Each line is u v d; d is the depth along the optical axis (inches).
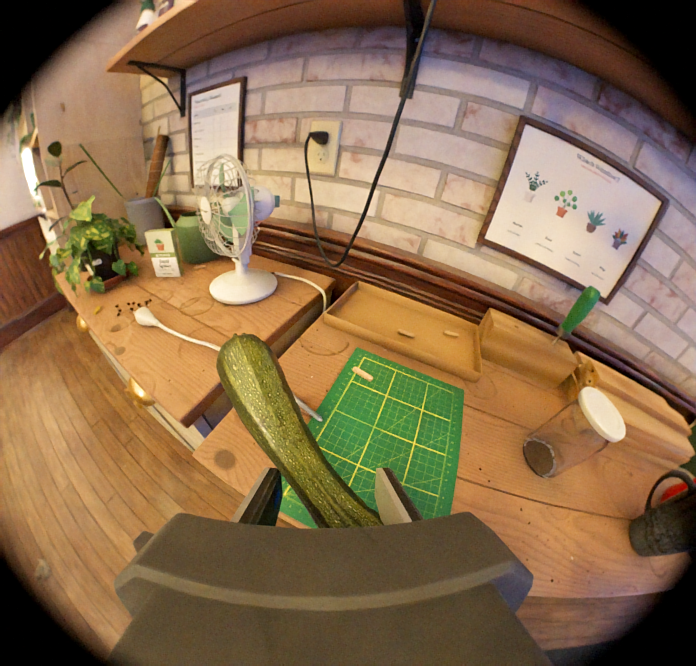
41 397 28.31
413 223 16.29
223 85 12.94
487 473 8.49
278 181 18.14
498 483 8.10
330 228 19.32
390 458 8.68
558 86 6.45
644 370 11.66
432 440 9.53
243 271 15.71
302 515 6.53
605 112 5.82
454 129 11.19
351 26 8.15
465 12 4.82
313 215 15.86
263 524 2.76
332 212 18.35
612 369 12.58
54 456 22.03
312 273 20.52
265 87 12.91
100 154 14.14
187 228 16.97
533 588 4.44
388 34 8.12
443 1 4.48
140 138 17.39
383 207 16.44
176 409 8.60
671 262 7.75
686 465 8.50
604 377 10.41
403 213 16.13
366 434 9.41
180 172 21.22
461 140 11.39
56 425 26.15
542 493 7.61
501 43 6.19
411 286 18.78
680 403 10.25
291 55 10.66
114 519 20.24
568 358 11.99
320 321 15.18
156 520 22.93
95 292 13.70
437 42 7.62
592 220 10.00
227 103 14.25
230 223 13.55
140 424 33.80
